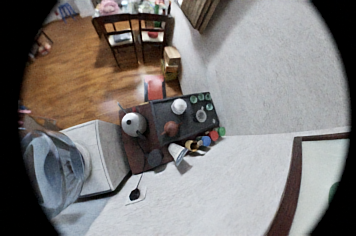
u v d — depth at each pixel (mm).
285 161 149
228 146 470
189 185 254
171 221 129
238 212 106
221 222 101
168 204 185
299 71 168
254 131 445
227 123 665
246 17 268
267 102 339
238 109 535
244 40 343
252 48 323
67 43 730
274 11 149
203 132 649
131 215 147
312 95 142
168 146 532
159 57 1516
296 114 214
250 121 463
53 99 588
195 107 633
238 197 141
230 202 138
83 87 872
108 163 264
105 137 298
